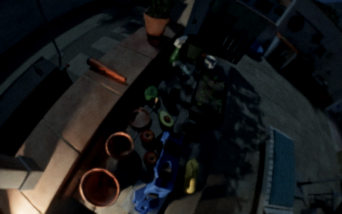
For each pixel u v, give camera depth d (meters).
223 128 1.688
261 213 0.880
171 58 0.787
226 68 1.003
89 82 0.514
